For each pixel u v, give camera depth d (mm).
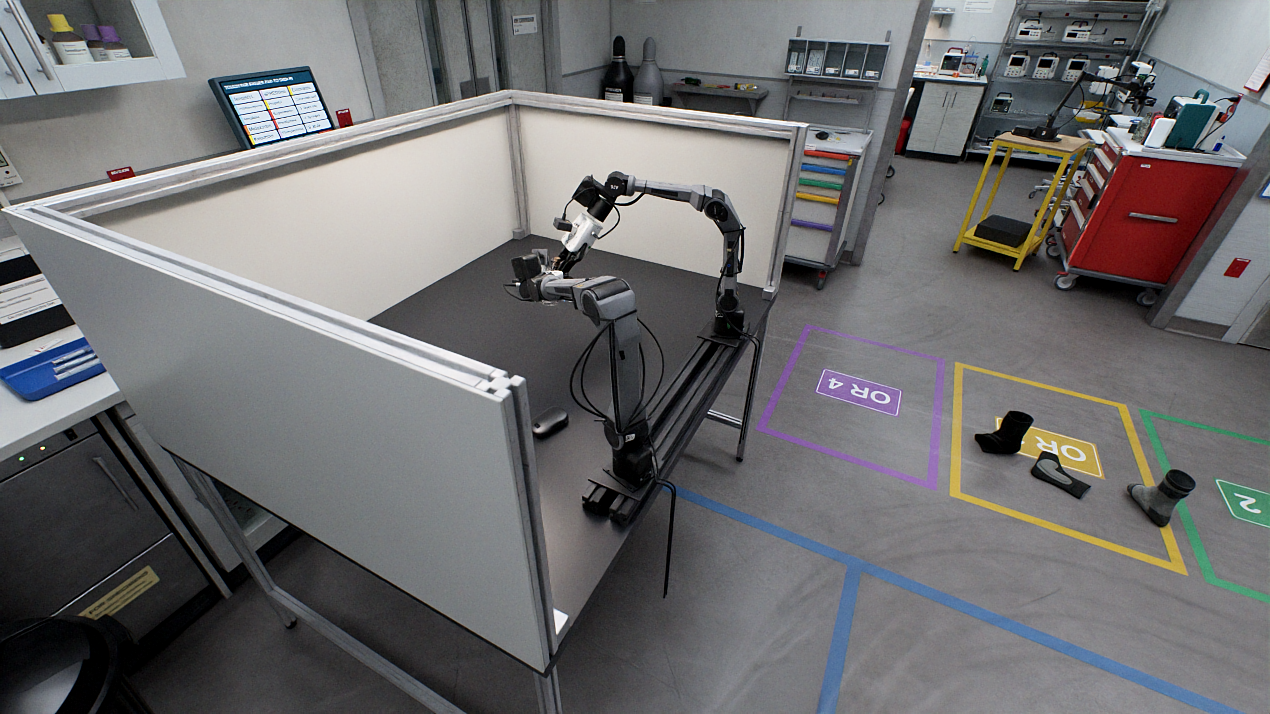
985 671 1722
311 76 2116
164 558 1653
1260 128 3213
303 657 1727
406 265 1872
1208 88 3976
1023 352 3210
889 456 2494
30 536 1352
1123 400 2854
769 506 2248
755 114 3957
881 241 4543
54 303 1590
